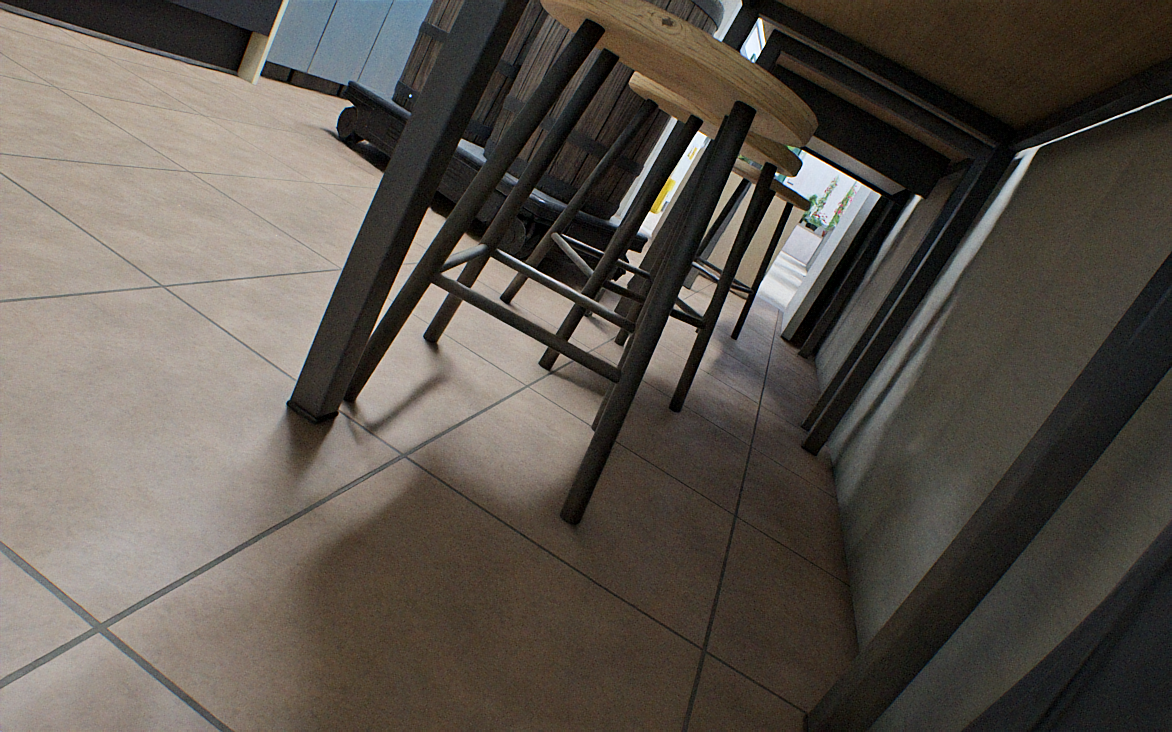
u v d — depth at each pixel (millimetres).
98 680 330
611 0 568
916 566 756
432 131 551
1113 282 681
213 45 1905
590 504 767
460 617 510
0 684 306
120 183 889
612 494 814
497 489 698
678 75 681
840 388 1379
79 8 1525
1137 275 641
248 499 503
